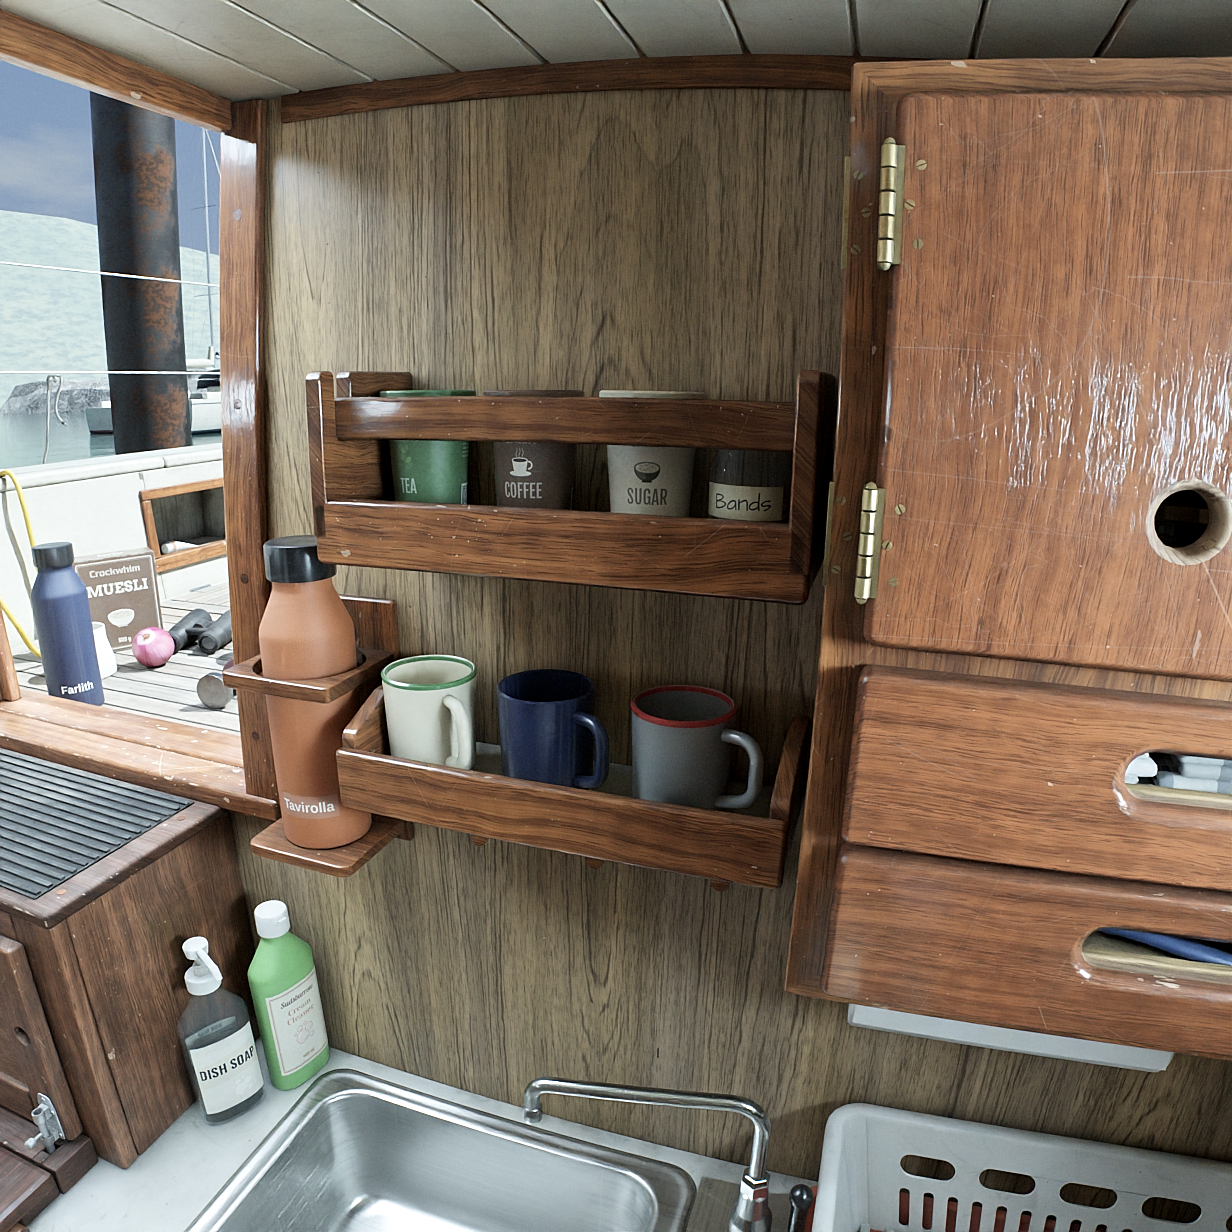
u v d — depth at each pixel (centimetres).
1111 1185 63.5
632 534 51.4
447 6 46.6
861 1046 70.5
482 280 62.7
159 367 326.8
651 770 59.2
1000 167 30.9
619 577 52.4
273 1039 83.2
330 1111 84.6
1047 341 32.1
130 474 185.6
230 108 63.5
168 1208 70.2
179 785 86.3
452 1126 83.0
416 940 83.3
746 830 54.3
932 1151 67.9
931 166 31.7
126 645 155.0
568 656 69.0
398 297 65.2
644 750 59.2
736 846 54.8
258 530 74.2
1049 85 30.7
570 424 52.7
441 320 64.6
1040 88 30.9
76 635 121.0
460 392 59.7
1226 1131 61.8
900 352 34.1
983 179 31.2
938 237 32.4
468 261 62.7
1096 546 33.6
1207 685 35.0
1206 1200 61.2
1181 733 34.4
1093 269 30.8
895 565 36.6
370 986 87.5
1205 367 30.4
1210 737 34.0
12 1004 67.8
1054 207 30.6
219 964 86.1
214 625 156.1
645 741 58.9
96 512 176.7
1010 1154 65.9
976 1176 66.9
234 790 84.3
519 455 57.6
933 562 36.0
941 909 40.1
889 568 36.7
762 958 71.1
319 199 65.0
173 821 80.8
